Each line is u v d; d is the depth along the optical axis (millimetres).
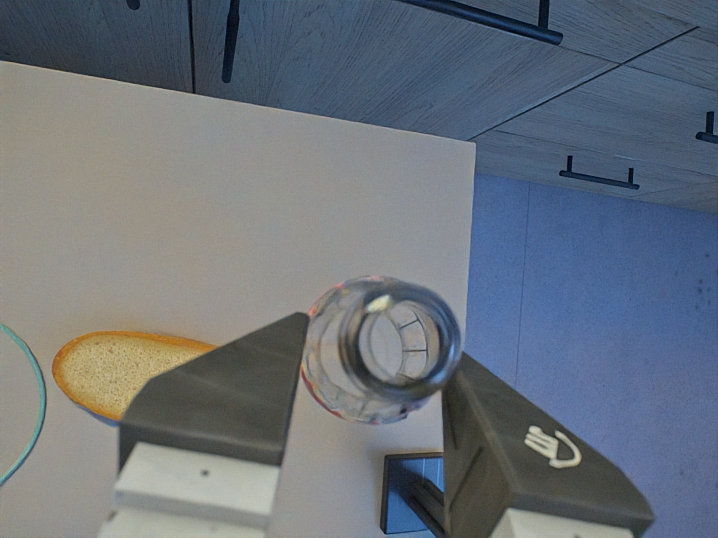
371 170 400
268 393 90
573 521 83
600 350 1486
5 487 317
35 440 321
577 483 86
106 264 337
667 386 1570
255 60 668
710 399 1630
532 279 1411
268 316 372
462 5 437
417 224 412
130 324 341
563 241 1448
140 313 343
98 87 337
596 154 960
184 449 77
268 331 117
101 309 336
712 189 1156
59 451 327
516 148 965
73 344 312
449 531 105
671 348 1578
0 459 316
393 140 406
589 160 1005
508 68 629
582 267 1469
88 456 332
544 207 1428
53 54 704
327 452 385
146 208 345
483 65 626
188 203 354
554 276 1436
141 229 344
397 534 403
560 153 974
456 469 108
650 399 1547
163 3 543
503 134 888
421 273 413
